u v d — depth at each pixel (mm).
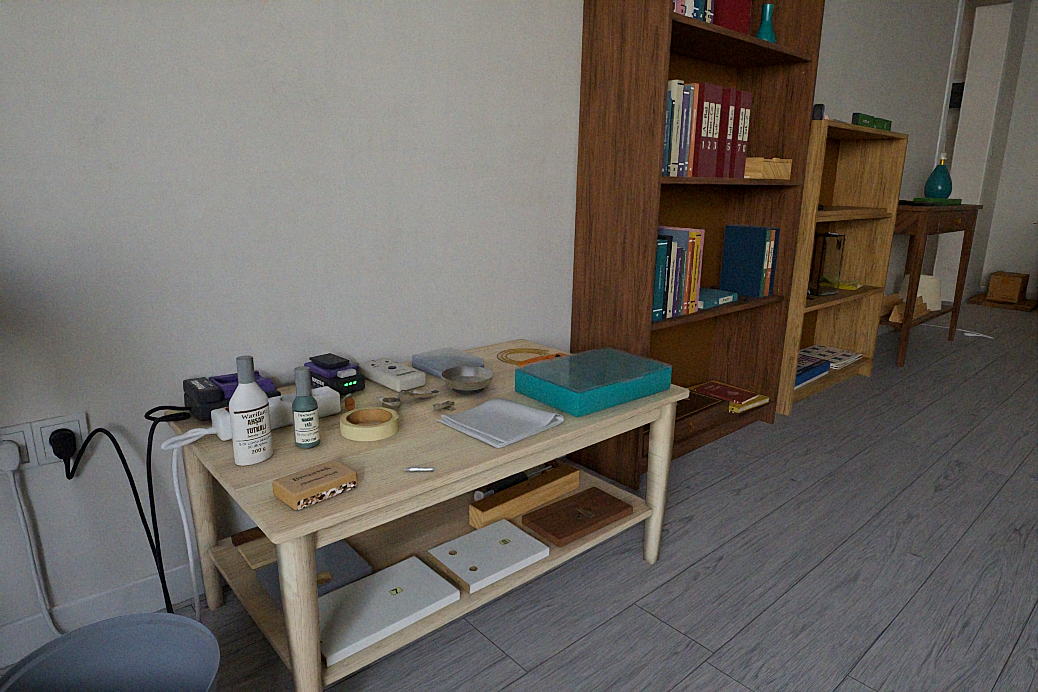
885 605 1337
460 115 1525
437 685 1109
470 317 1671
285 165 1277
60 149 1027
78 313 1092
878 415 2432
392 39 1371
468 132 1550
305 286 1357
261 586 1140
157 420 1112
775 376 2285
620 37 1614
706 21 1656
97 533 1181
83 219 1069
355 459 1014
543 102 1686
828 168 2823
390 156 1426
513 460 1058
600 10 1647
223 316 1256
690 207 2188
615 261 1742
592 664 1165
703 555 1511
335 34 1288
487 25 1523
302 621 875
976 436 2244
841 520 1675
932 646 1217
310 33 1255
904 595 1370
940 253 4804
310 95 1280
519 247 1734
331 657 958
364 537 1303
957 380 2882
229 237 1234
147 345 1175
